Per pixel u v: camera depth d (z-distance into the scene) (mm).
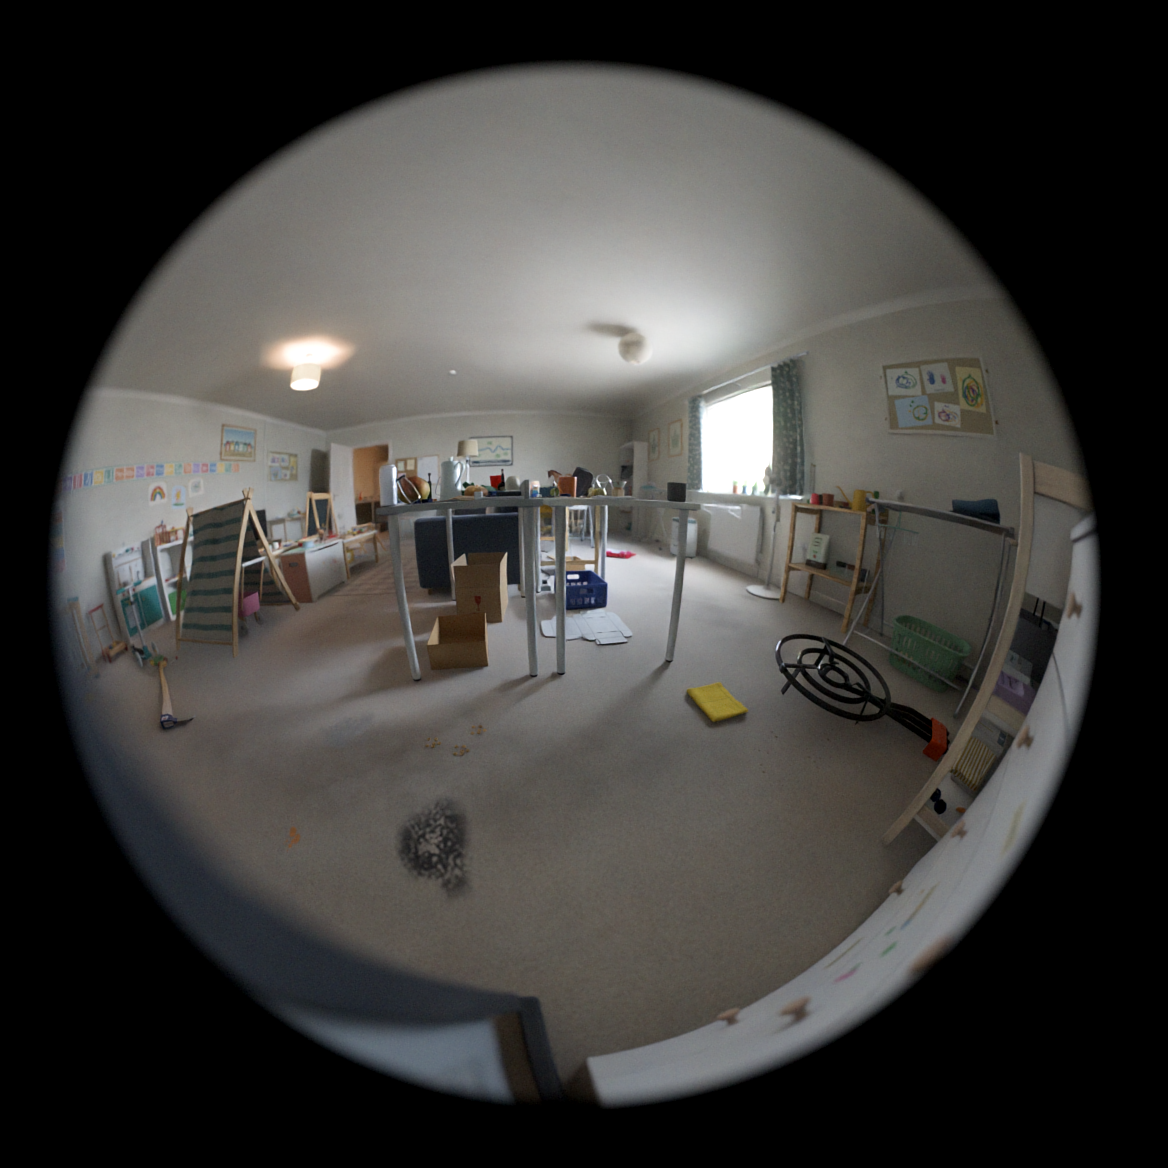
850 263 645
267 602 1814
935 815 232
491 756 869
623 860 535
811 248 709
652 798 715
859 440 1573
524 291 1767
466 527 2257
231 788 435
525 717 1066
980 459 603
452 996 51
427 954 258
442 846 540
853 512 1481
